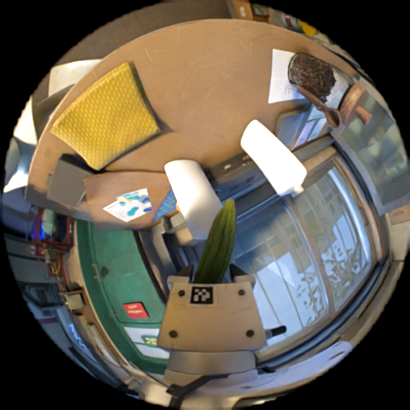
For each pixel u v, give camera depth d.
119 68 0.053
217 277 0.126
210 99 0.149
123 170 0.193
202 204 0.208
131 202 0.275
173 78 0.098
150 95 0.107
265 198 0.508
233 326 0.057
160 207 0.381
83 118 0.074
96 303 0.555
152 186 0.269
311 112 0.215
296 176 0.177
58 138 0.064
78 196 0.149
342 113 0.073
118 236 0.820
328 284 0.350
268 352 0.306
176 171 0.229
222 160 0.316
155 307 0.605
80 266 0.644
